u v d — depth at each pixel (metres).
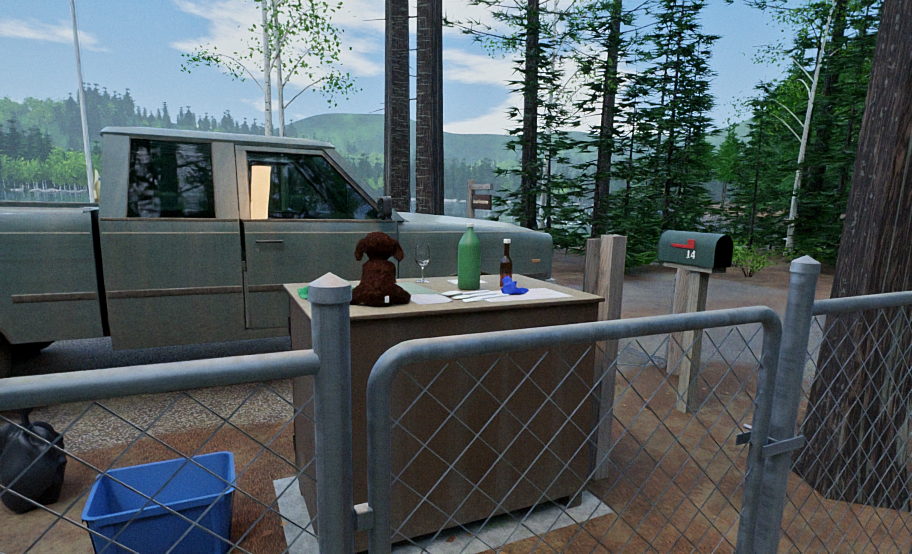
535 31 11.410
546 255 4.831
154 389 0.592
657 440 3.321
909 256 2.480
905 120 2.398
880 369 2.598
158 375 0.591
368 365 1.969
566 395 2.413
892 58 2.459
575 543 2.298
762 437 1.109
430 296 2.274
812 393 2.923
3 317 3.154
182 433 3.241
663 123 11.892
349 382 0.693
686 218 12.614
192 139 3.592
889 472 2.632
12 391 0.535
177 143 3.819
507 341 0.786
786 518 2.522
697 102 12.127
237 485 2.682
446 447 2.180
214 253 3.586
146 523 1.949
